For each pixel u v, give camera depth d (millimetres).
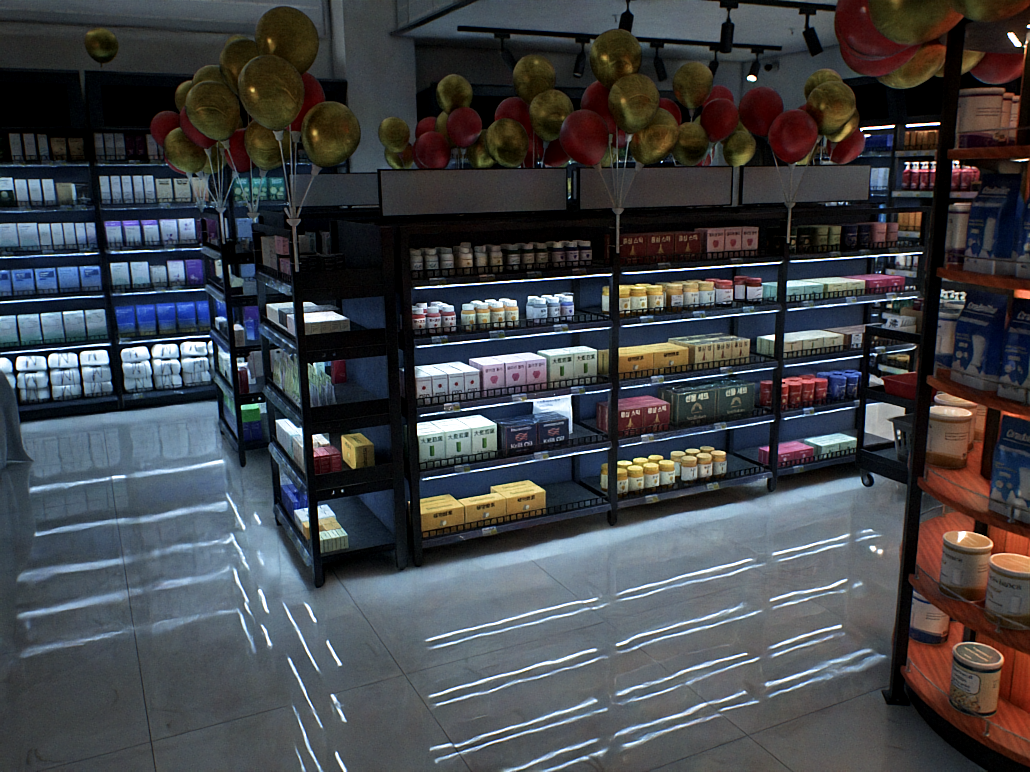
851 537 4118
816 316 5116
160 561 3968
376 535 3912
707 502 4584
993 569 2408
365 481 3694
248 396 5207
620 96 3612
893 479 4574
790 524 4281
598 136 3744
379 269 3541
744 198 4736
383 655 3158
